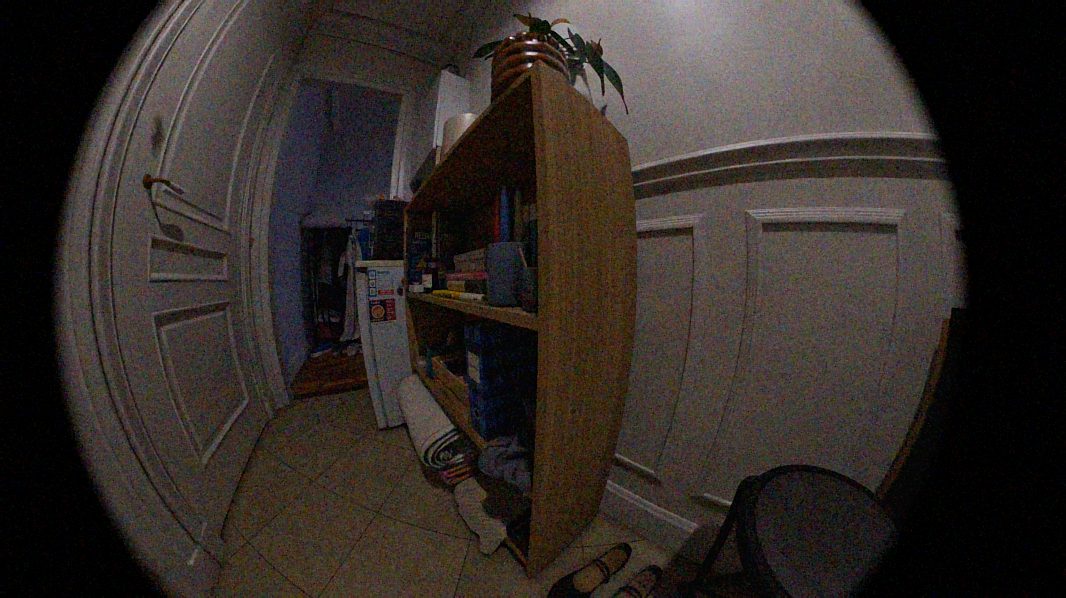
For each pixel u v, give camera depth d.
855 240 0.106
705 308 0.341
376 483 0.593
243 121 0.455
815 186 0.150
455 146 0.418
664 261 0.402
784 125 0.162
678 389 0.383
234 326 0.601
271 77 0.511
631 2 0.278
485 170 0.538
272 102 0.614
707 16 0.170
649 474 0.411
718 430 0.305
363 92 1.079
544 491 0.278
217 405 0.386
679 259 0.376
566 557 0.371
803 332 0.192
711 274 0.331
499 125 0.348
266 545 0.209
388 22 0.864
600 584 0.277
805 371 0.184
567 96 0.248
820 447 0.132
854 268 0.113
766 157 0.206
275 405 0.854
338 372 1.500
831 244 0.144
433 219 0.818
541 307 0.252
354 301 2.104
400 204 0.928
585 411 0.322
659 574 0.246
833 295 0.148
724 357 0.314
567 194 0.252
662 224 0.392
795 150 0.159
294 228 1.537
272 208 0.862
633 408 0.468
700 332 0.348
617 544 0.382
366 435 0.851
